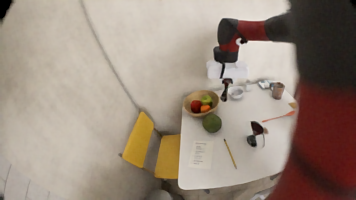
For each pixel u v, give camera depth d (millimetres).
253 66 687
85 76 497
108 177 516
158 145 1262
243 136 501
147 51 666
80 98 458
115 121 711
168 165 776
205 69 742
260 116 544
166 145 918
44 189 133
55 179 210
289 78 696
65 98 363
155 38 607
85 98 492
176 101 946
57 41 275
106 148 578
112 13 463
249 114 581
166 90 875
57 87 317
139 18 512
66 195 223
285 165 70
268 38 249
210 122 513
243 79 768
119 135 720
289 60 591
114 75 759
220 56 407
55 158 251
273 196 73
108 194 460
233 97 676
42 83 231
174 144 904
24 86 135
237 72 463
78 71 445
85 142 444
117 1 412
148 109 1023
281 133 424
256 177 341
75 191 280
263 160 379
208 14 493
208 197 872
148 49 656
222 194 853
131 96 926
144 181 837
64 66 350
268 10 395
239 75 473
